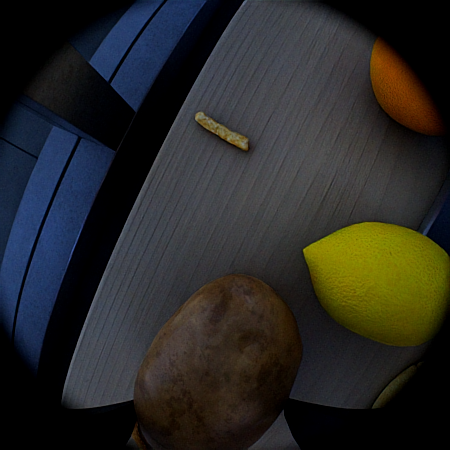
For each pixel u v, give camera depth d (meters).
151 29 0.231
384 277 0.080
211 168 0.148
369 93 0.137
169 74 0.243
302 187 0.139
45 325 0.225
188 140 0.151
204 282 0.144
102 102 0.178
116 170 0.238
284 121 0.143
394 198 0.131
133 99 0.226
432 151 0.129
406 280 0.076
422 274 0.075
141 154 0.255
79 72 0.143
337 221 0.135
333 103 0.140
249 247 0.141
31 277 0.231
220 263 0.143
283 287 0.137
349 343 0.129
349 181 0.136
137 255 0.151
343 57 0.140
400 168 0.131
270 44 0.148
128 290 0.151
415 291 0.074
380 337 0.086
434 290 0.073
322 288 0.100
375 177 0.133
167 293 0.147
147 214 0.152
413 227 0.128
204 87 0.152
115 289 0.152
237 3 0.253
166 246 0.149
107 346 0.150
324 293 0.099
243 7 0.153
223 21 0.254
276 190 0.141
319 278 0.102
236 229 0.143
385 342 0.088
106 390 0.149
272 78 0.146
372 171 0.134
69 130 0.213
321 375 0.130
